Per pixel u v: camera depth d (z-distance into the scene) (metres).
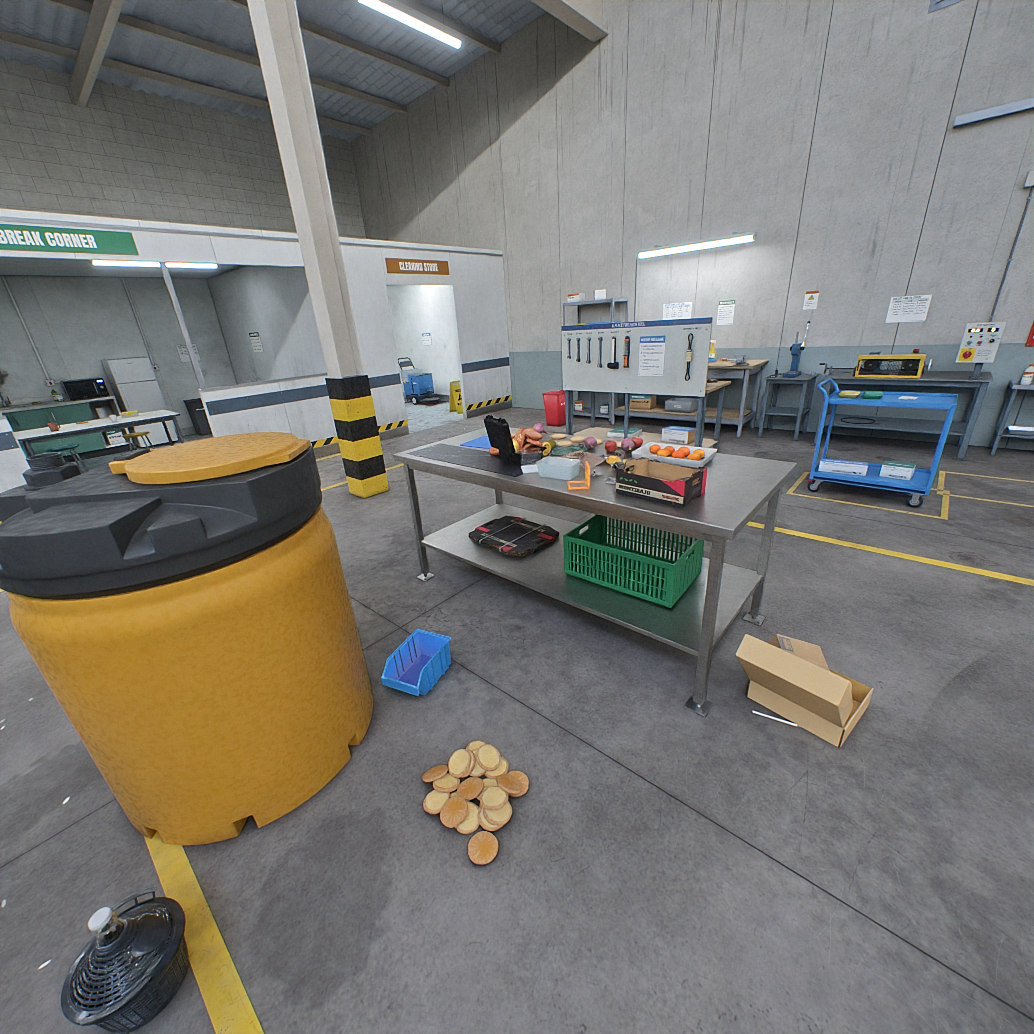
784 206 5.397
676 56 5.600
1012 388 4.421
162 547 1.205
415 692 2.075
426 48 6.953
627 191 6.483
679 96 5.714
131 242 4.572
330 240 4.076
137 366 7.523
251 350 8.243
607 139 6.429
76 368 7.454
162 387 8.337
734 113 5.416
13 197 6.599
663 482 1.779
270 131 8.723
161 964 1.150
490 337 8.425
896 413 5.351
